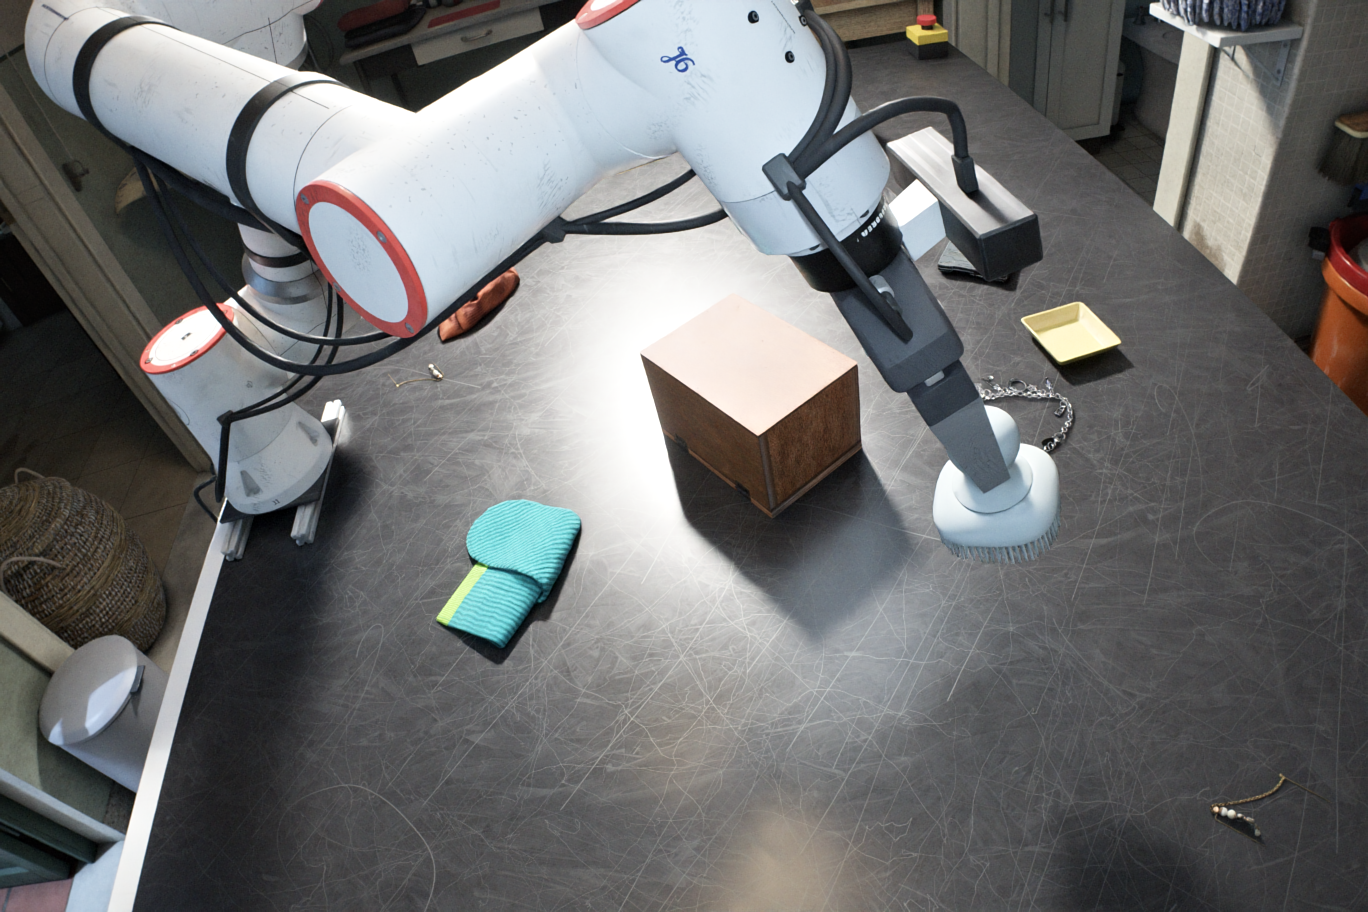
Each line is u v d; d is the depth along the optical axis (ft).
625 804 1.975
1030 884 1.653
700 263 3.658
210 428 2.618
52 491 5.316
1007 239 1.105
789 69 0.998
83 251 5.807
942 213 1.230
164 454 8.045
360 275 1.072
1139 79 9.682
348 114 1.070
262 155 1.095
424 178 0.997
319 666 2.433
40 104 5.452
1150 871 1.608
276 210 1.140
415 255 0.987
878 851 1.781
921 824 1.807
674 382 2.558
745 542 2.508
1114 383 2.696
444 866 1.918
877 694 2.073
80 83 1.284
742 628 2.293
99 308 6.191
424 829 1.998
